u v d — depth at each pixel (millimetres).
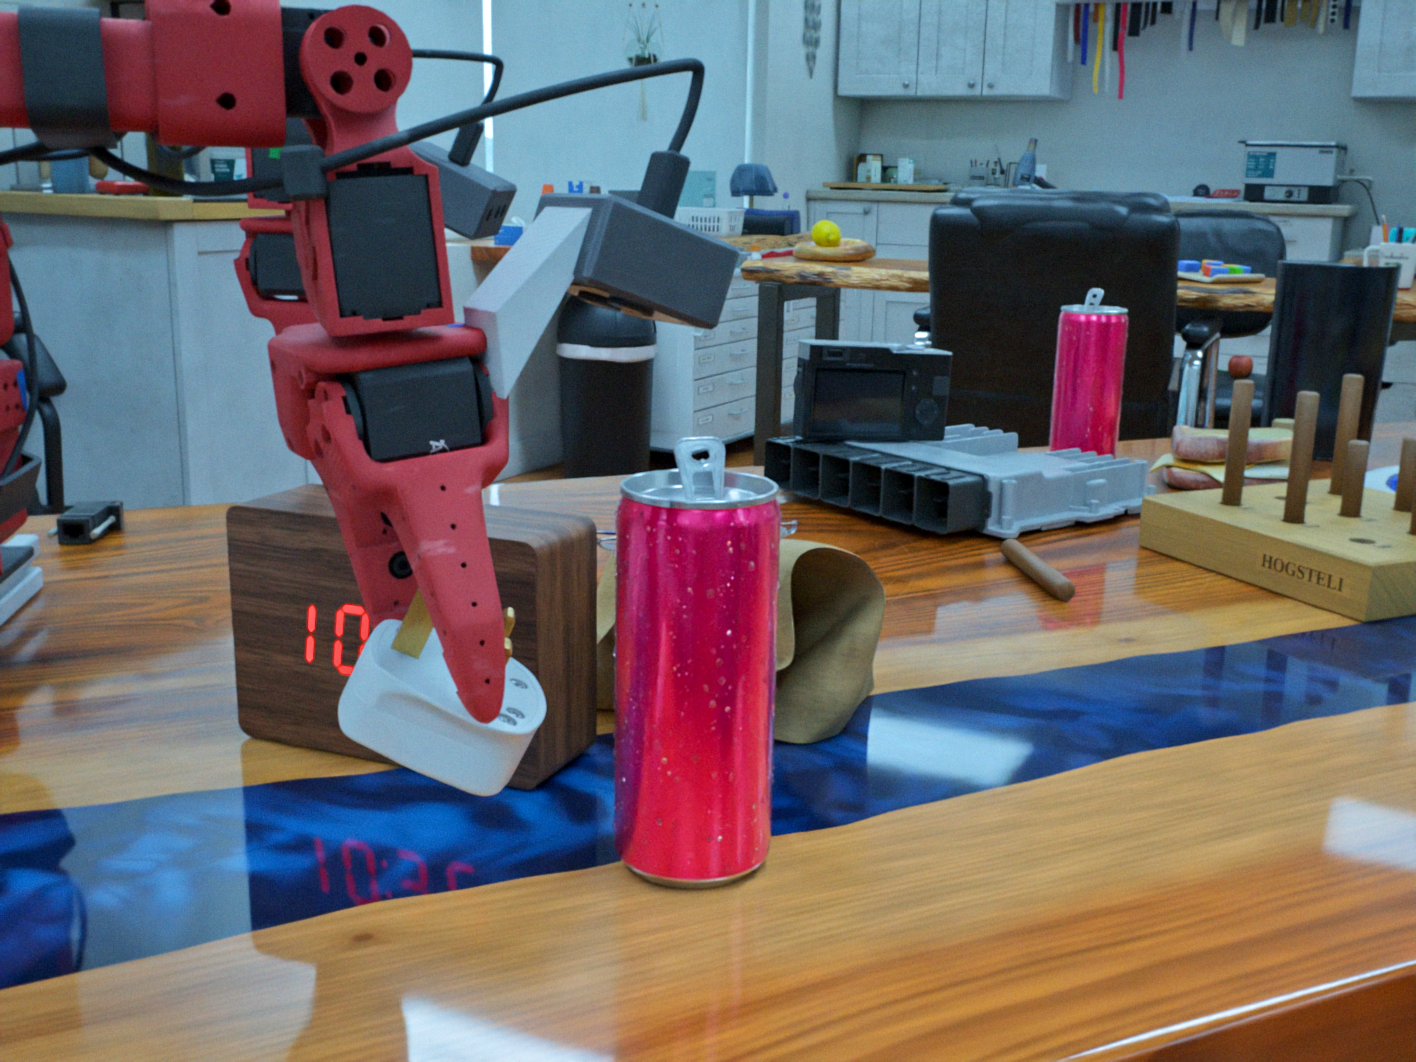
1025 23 6503
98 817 538
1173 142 6712
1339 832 552
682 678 474
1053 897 497
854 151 7280
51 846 515
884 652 747
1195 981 447
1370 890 508
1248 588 882
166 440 2897
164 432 2895
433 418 377
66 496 3048
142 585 829
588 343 4618
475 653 371
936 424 1092
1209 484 1141
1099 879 510
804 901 490
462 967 444
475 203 579
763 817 501
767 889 497
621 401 4680
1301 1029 440
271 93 348
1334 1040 448
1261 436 1149
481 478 380
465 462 377
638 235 380
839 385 1060
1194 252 4415
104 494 3001
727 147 6232
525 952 453
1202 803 575
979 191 3267
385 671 387
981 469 997
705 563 465
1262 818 563
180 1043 402
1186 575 908
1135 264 3130
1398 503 941
